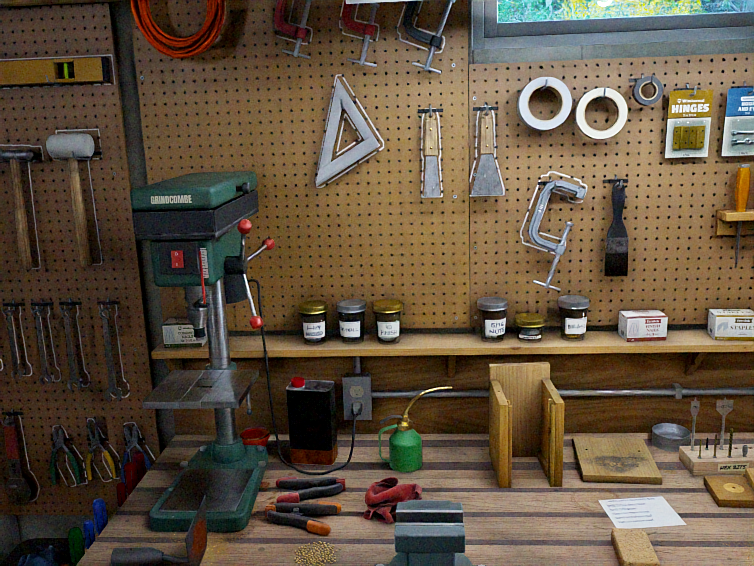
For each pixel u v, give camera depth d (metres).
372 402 1.894
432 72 1.692
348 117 1.728
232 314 1.861
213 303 1.633
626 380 1.834
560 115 1.625
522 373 1.709
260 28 1.695
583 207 1.740
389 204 1.772
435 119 1.716
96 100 1.759
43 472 2.004
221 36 1.705
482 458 1.759
